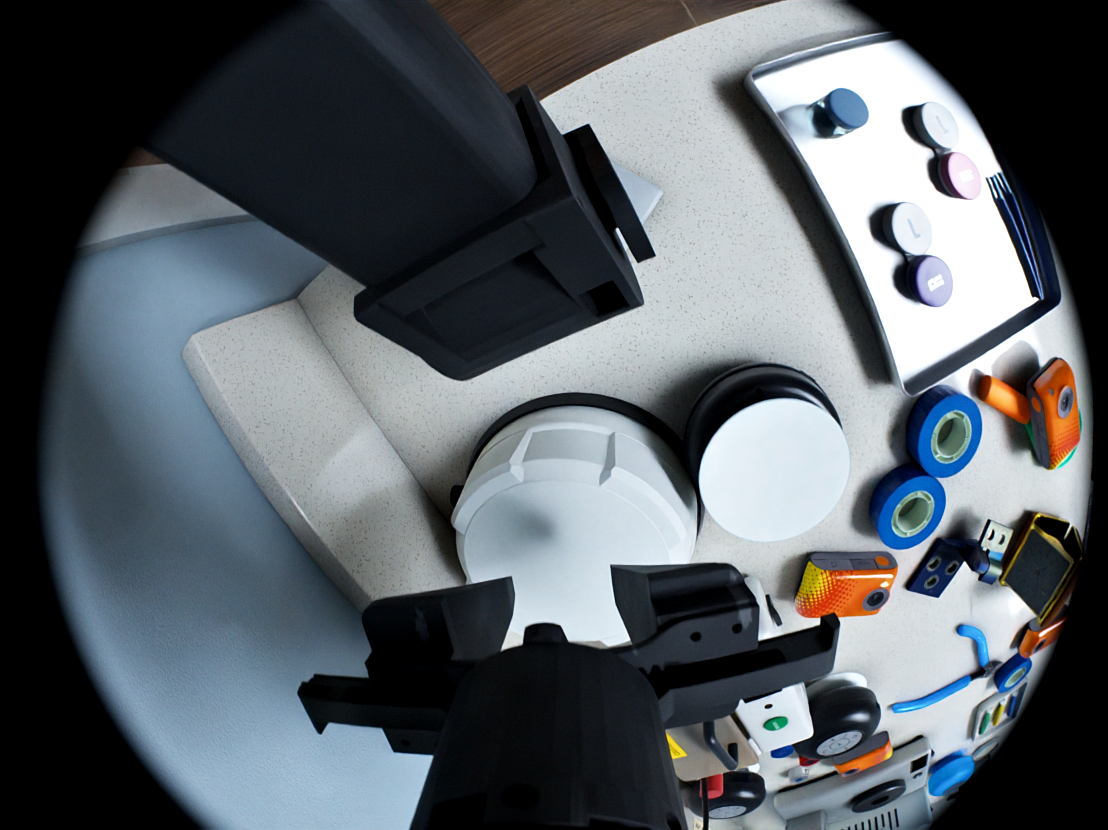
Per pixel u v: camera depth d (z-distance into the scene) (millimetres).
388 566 265
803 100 179
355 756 196
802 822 419
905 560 286
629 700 95
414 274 101
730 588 132
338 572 239
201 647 155
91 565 117
